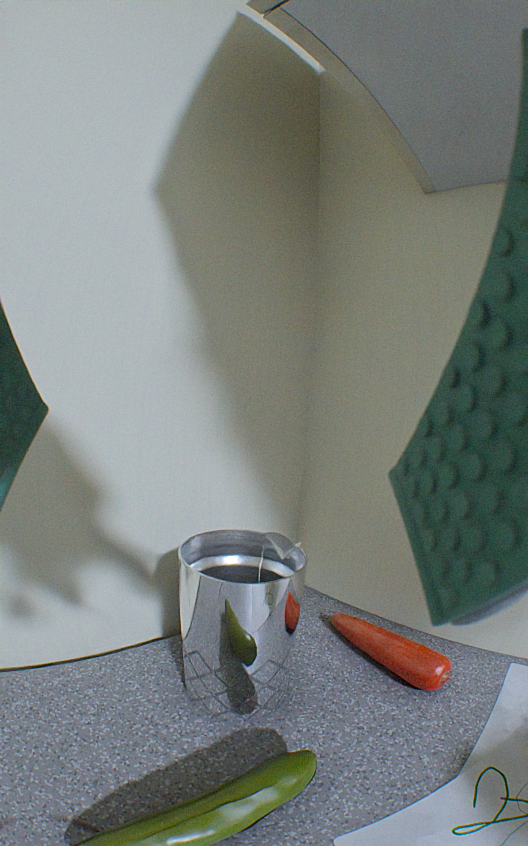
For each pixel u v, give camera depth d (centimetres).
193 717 16.5
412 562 31.5
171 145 24.5
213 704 16.9
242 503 36.0
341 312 40.4
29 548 19.2
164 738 13.7
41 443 20.3
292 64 36.3
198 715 16.8
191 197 27.6
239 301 33.7
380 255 36.1
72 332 21.5
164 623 28.6
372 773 10.9
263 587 16.8
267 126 33.9
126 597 25.6
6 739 7.3
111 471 24.8
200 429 31.4
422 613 29.6
